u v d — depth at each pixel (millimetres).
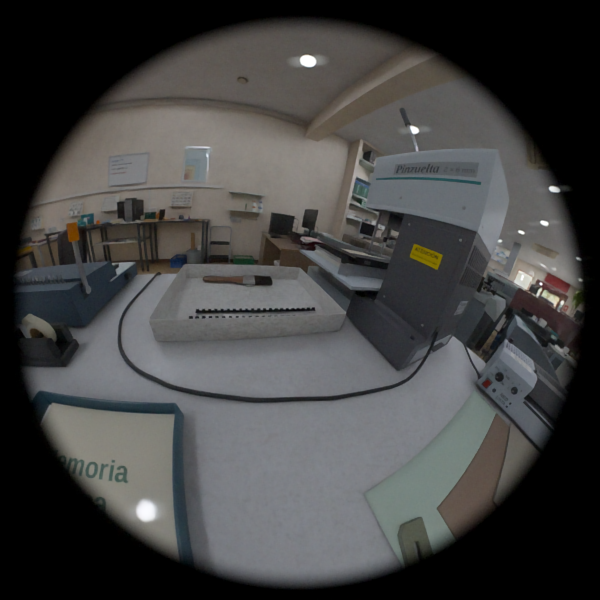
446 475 113
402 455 151
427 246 265
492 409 199
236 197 2834
